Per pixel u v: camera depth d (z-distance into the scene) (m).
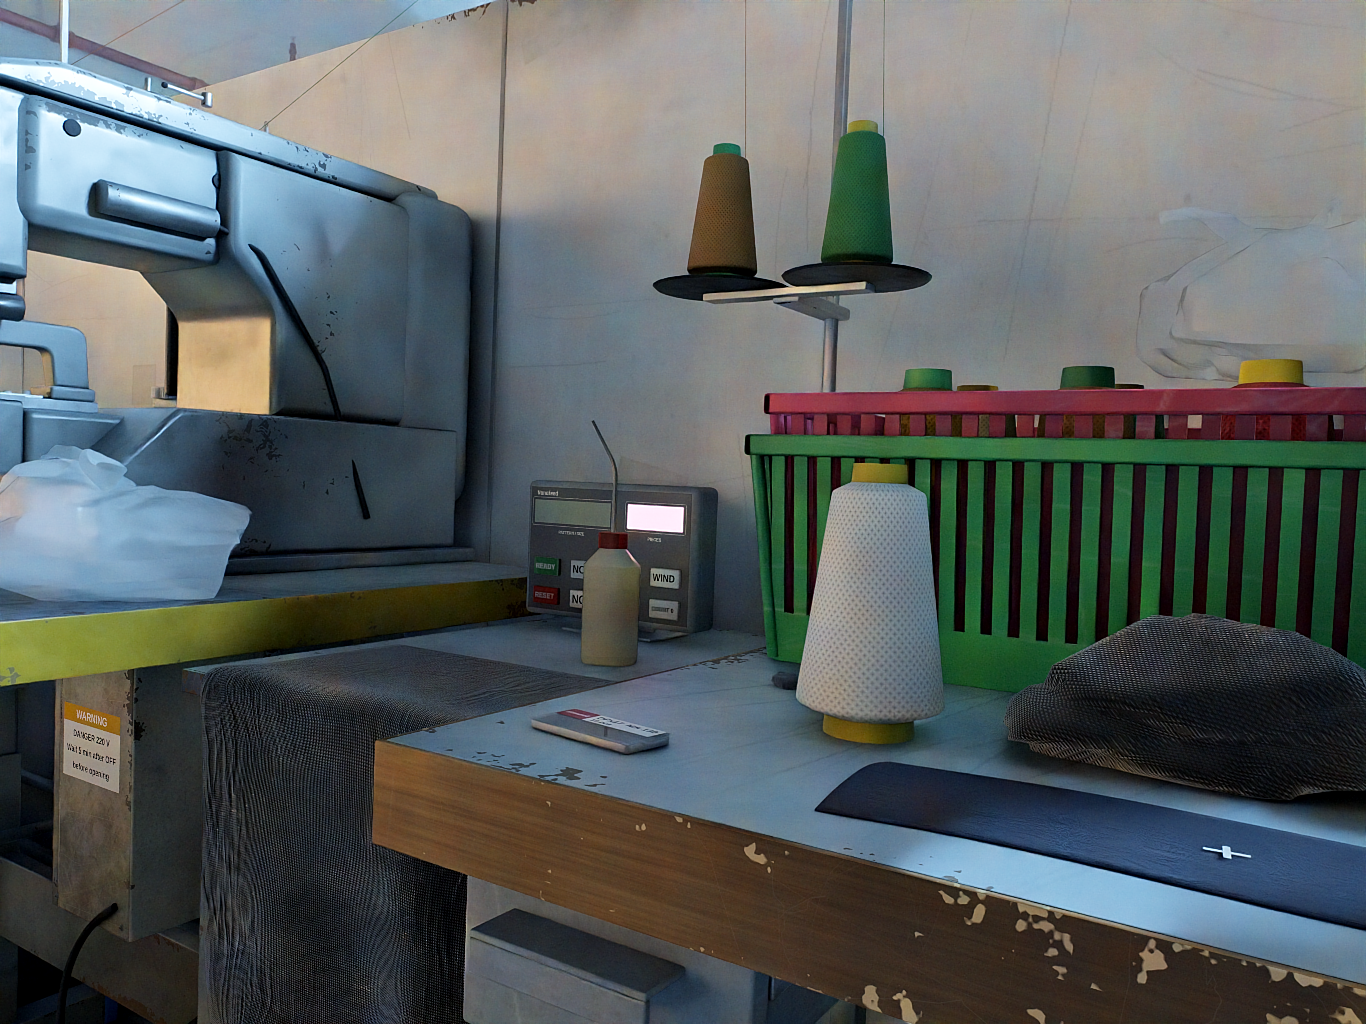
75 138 0.842
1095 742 0.371
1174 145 0.818
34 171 0.819
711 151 1.052
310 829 0.622
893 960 0.275
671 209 1.079
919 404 0.539
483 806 0.356
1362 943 0.240
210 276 0.988
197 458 0.899
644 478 1.101
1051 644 0.512
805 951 0.289
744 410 1.034
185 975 1.165
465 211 1.241
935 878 0.270
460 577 0.987
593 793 0.331
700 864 0.308
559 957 0.349
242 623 0.758
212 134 0.937
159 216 0.886
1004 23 0.890
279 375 0.993
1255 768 0.351
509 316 1.204
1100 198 0.849
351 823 0.599
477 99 1.229
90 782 0.965
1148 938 0.240
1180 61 0.815
